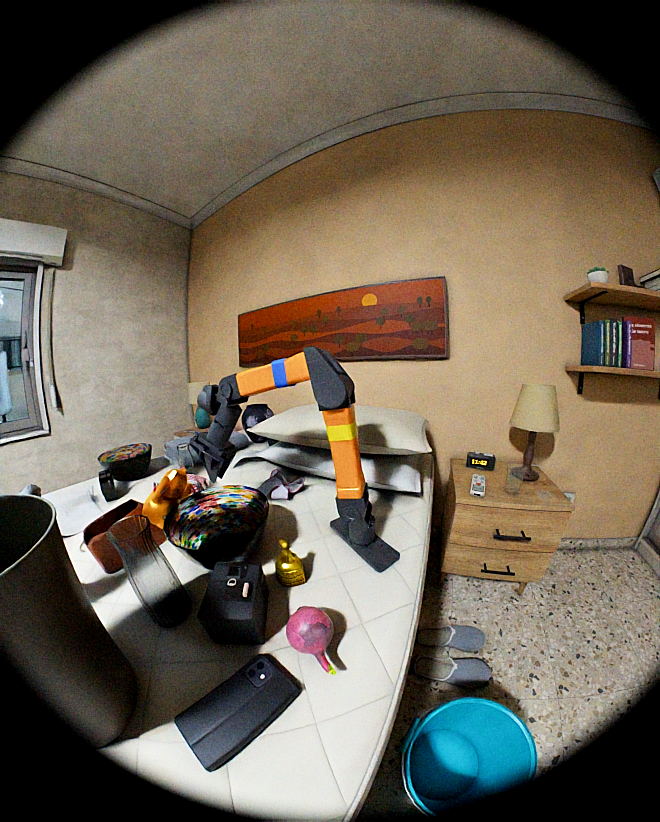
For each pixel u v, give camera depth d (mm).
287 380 421
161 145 702
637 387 542
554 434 773
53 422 863
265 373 431
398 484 618
